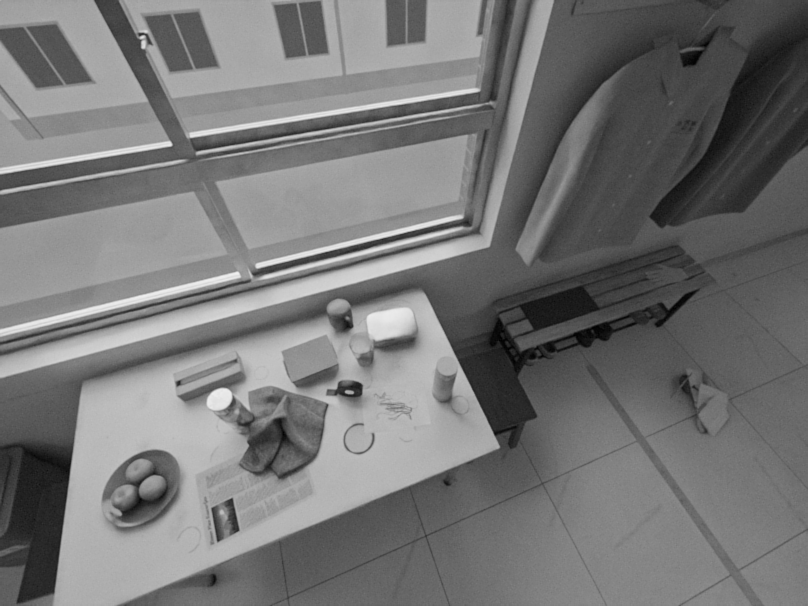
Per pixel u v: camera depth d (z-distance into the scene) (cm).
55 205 89.8
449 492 175.2
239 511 103.2
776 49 123.6
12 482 130.3
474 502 173.1
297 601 150.4
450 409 121.8
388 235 143.2
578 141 105.2
